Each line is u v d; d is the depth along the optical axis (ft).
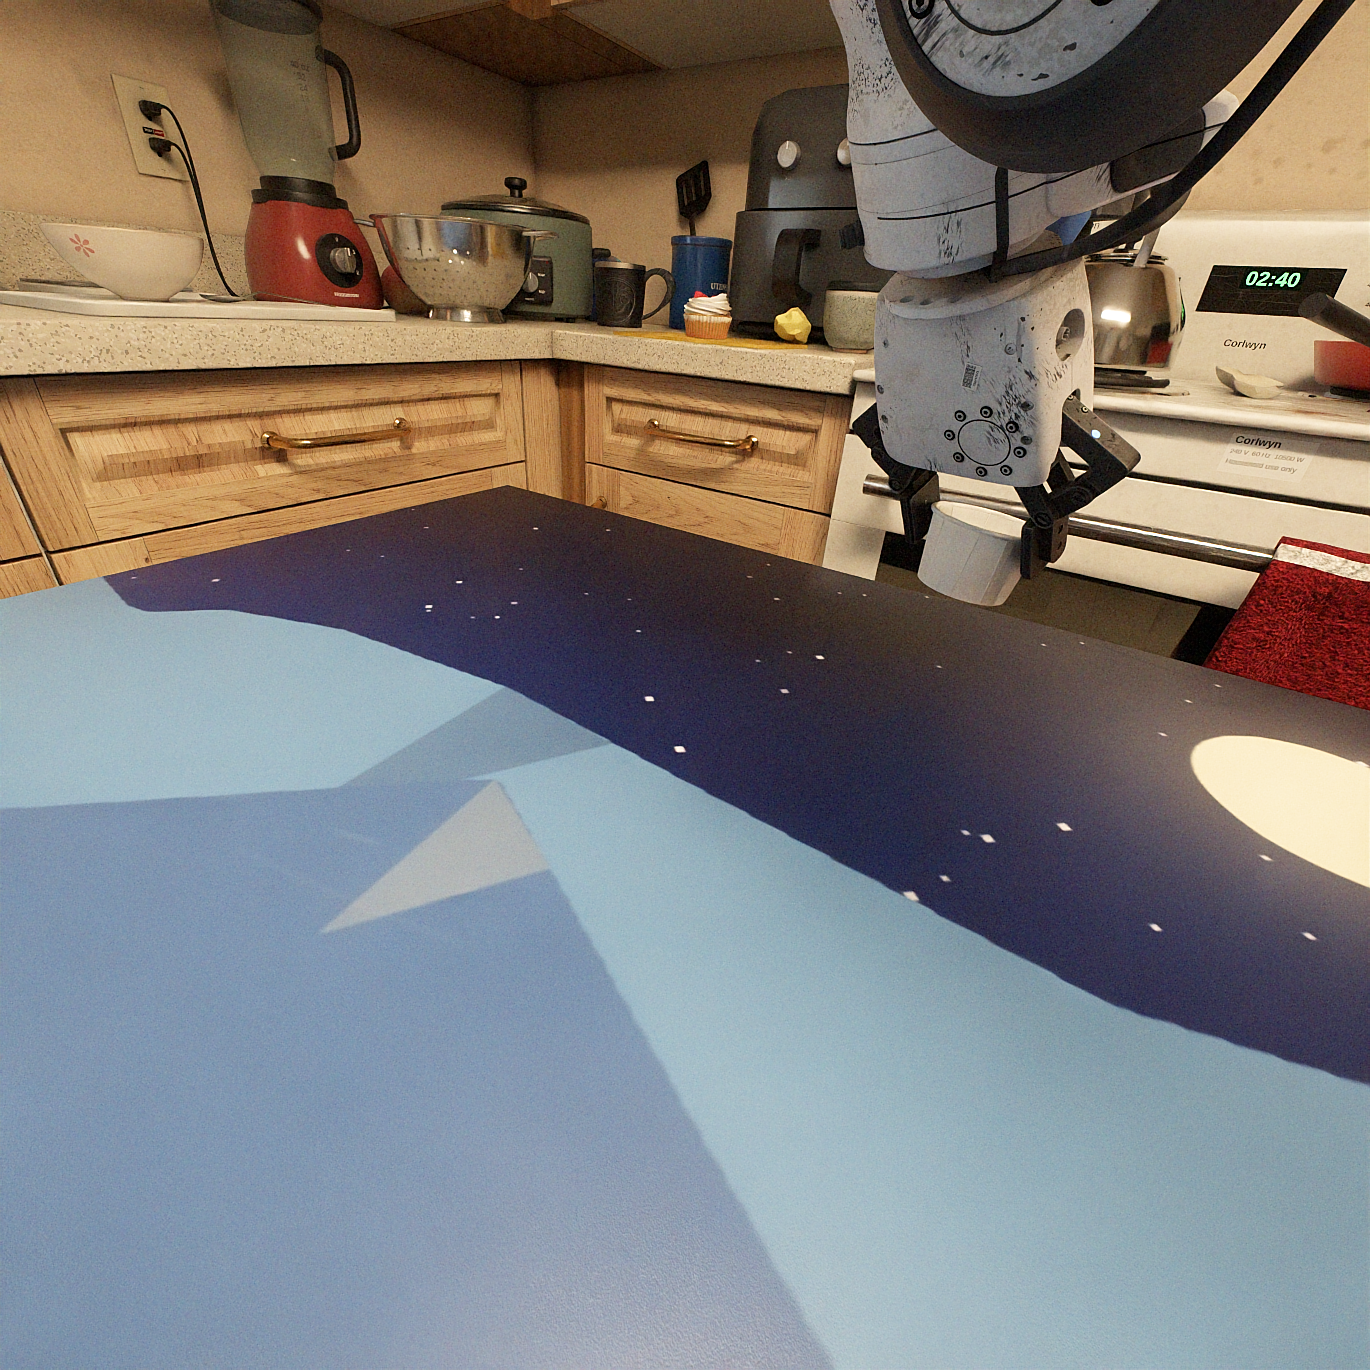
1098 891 0.893
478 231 2.825
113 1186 0.538
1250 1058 0.696
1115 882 0.910
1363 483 1.730
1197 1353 0.488
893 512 2.420
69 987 0.685
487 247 2.881
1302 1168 0.604
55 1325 0.464
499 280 3.021
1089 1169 0.593
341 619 1.479
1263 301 2.940
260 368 2.146
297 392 2.252
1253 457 1.832
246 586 1.606
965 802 1.044
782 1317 0.493
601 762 1.078
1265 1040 0.715
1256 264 2.922
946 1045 0.689
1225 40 0.399
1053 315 0.887
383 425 2.560
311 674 1.264
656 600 1.685
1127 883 0.910
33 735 1.048
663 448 3.025
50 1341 0.457
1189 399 2.033
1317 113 2.801
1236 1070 0.683
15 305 2.119
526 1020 0.685
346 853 0.871
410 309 3.659
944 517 1.276
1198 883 0.918
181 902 0.787
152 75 3.081
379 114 3.961
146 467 1.972
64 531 1.848
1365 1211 0.576
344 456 2.479
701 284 4.136
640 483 3.165
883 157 0.799
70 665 1.239
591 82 4.494
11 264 2.857
